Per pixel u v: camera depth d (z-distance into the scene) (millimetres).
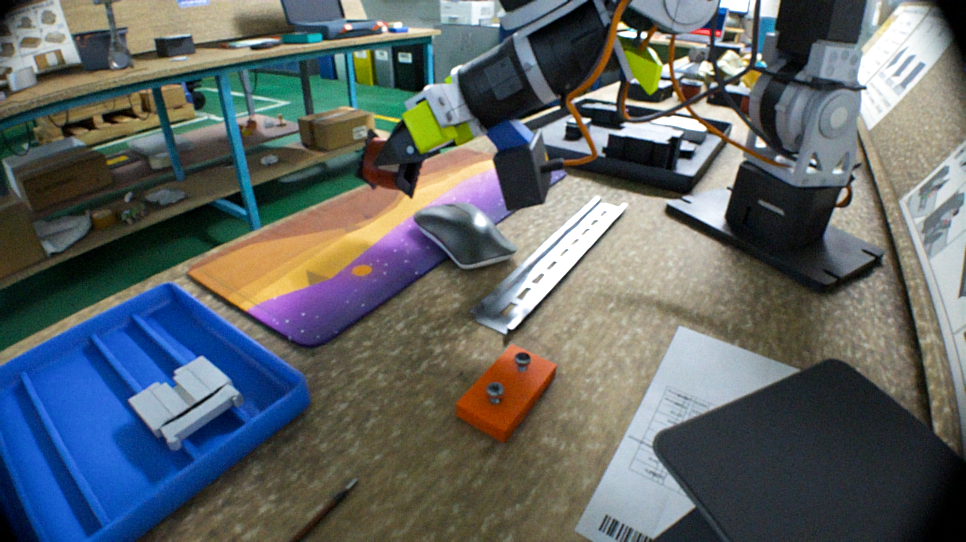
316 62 5834
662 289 364
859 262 386
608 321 329
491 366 275
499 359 280
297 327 314
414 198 504
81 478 199
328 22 2237
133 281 1778
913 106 620
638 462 230
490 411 246
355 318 324
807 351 301
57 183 1935
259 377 274
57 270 1839
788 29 356
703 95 398
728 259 405
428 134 305
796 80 344
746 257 409
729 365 290
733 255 412
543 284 367
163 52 1709
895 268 396
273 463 227
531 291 358
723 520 95
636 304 347
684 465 107
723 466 106
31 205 1862
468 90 341
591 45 296
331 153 2590
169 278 369
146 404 235
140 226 1821
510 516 206
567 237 435
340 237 425
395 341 308
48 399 248
